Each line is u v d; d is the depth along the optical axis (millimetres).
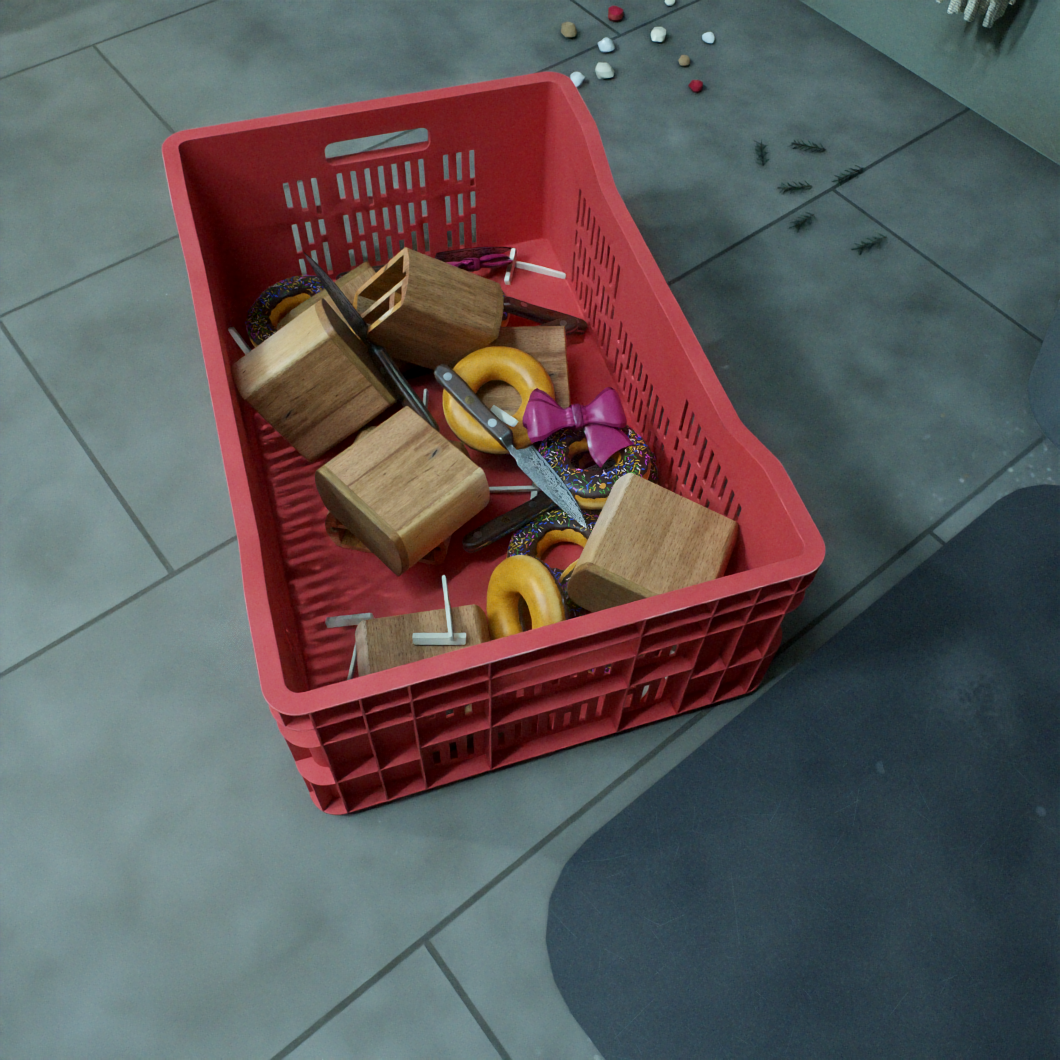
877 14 1395
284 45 1378
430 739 748
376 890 788
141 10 1411
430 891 789
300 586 913
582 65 1378
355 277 985
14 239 1159
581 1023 741
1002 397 1084
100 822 809
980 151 1309
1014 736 874
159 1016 736
